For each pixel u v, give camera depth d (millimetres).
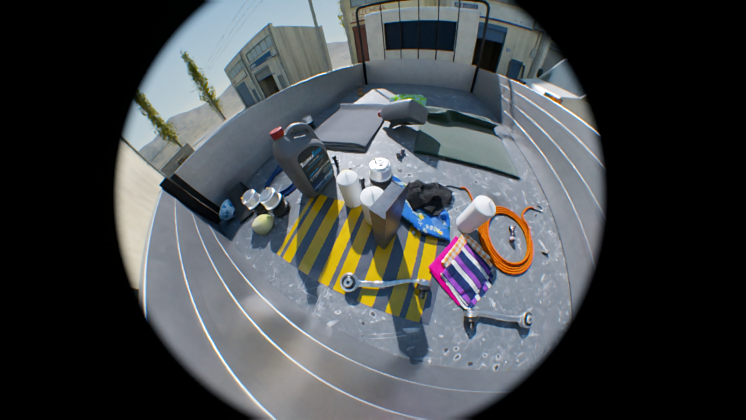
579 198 163
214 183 517
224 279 195
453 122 749
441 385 100
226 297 153
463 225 347
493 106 824
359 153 676
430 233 364
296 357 117
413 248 369
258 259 410
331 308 301
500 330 170
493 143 584
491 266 280
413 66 1397
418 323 248
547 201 323
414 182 487
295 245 429
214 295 134
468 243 331
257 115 650
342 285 312
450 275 289
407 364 170
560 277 161
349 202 455
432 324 238
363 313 286
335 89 1261
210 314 95
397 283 304
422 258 346
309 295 328
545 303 149
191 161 380
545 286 176
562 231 219
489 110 904
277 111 772
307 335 189
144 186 1000
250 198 451
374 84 1793
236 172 630
